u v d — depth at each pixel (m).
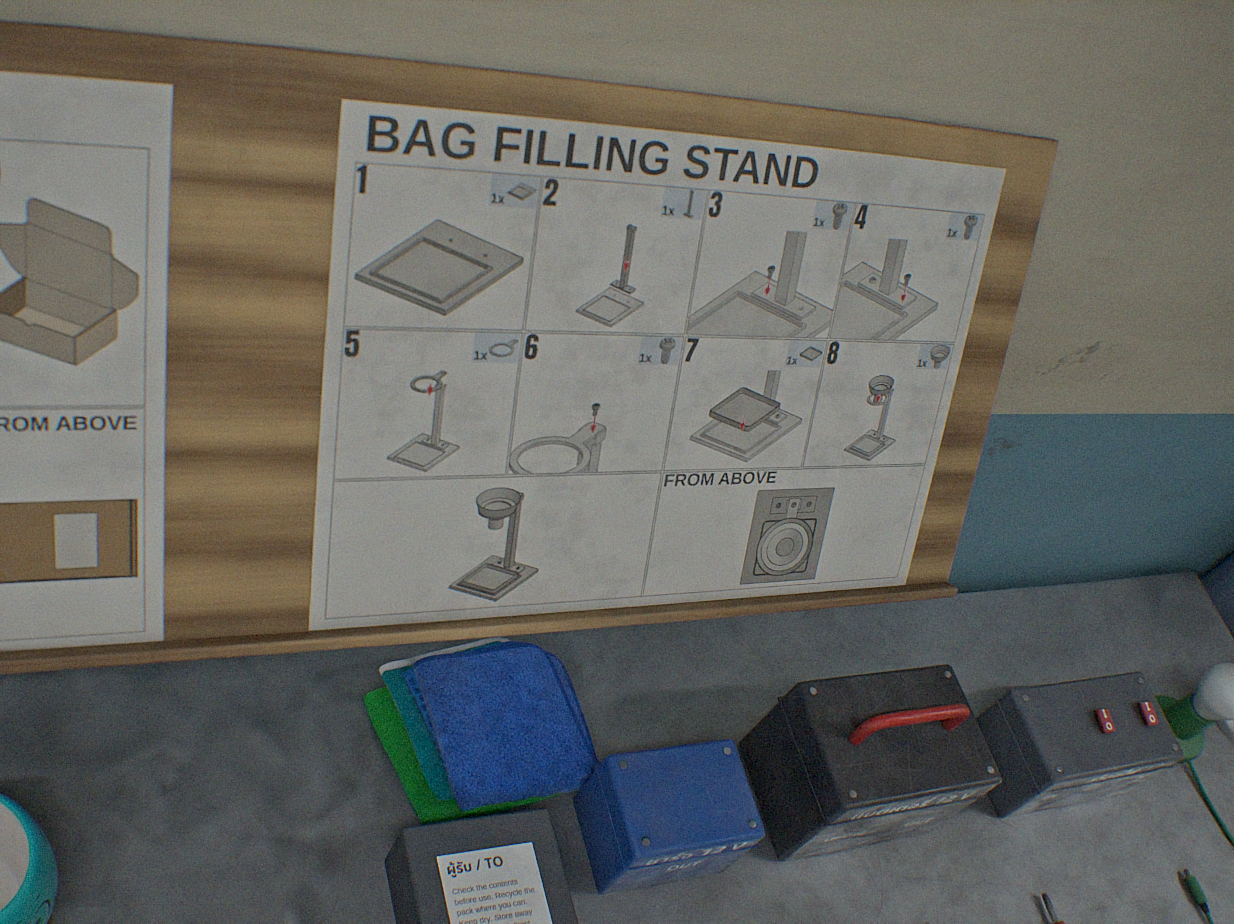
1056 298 0.970
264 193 0.604
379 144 0.617
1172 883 1.228
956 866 1.156
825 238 0.745
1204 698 1.275
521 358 0.695
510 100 0.636
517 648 1.095
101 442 0.618
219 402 0.636
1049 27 0.723
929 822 1.125
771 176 0.714
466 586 0.738
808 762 1.047
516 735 1.040
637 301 0.710
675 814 0.986
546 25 0.630
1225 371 1.152
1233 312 1.064
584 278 0.691
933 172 0.758
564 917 0.924
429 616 0.735
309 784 0.998
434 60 0.630
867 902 1.102
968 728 1.093
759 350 0.757
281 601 0.693
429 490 0.703
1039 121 0.791
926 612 1.339
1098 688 1.225
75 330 0.592
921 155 0.751
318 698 1.046
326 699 1.048
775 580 0.833
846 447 0.814
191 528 0.655
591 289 0.696
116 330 0.600
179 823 0.943
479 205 0.651
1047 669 1.349
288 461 0.663
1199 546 1.527
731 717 1.174
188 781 0.965
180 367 0.620
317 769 1.008
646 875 1.004
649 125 0.672
